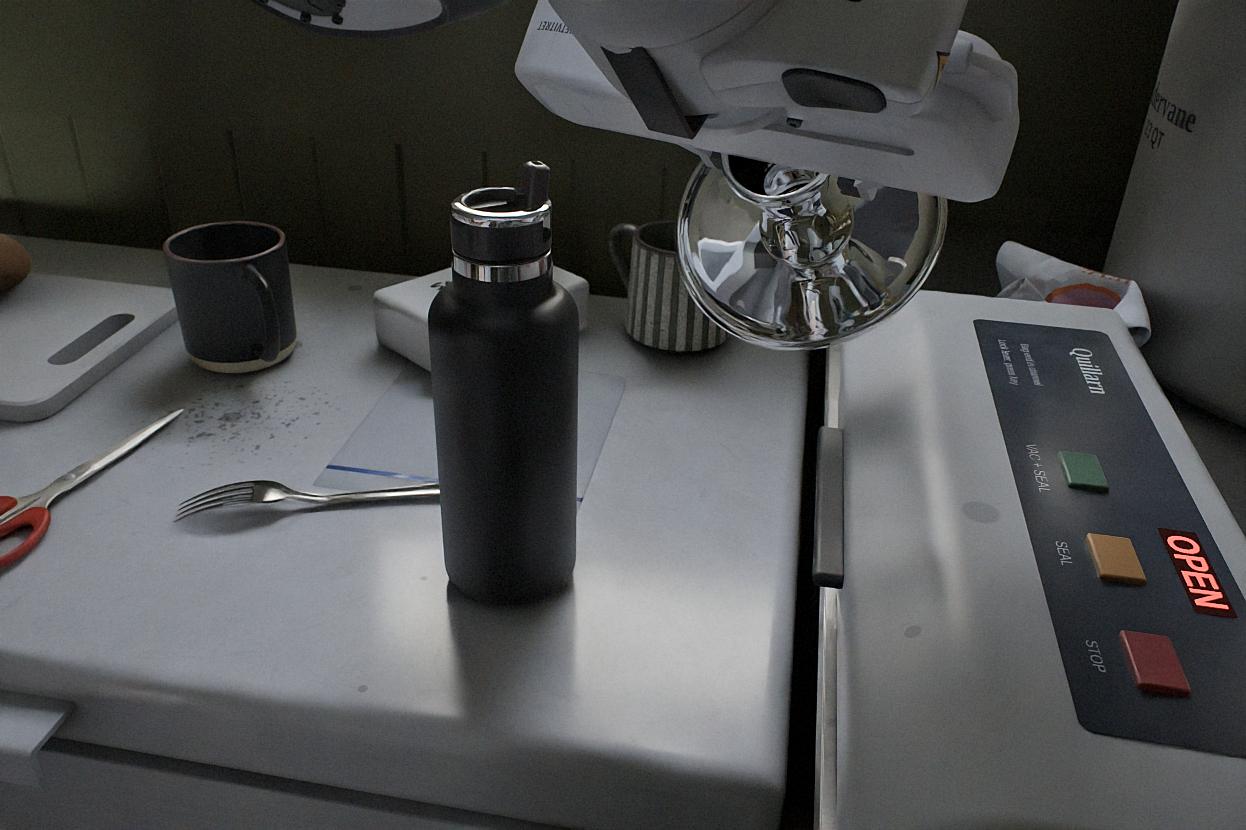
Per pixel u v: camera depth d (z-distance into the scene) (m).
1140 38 0.861
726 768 0.469
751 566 0.594
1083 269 0.705
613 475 0.671
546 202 0.477
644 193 1.003
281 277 0.755
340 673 0.511
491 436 0.496
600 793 0.478
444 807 0.523
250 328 0.747
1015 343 0.541
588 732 0.484
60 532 0.601
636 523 0.627
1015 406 0.482
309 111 1.024
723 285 0.540
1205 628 0.352
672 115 0.339
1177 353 0.657
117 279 0.916
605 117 0.458
